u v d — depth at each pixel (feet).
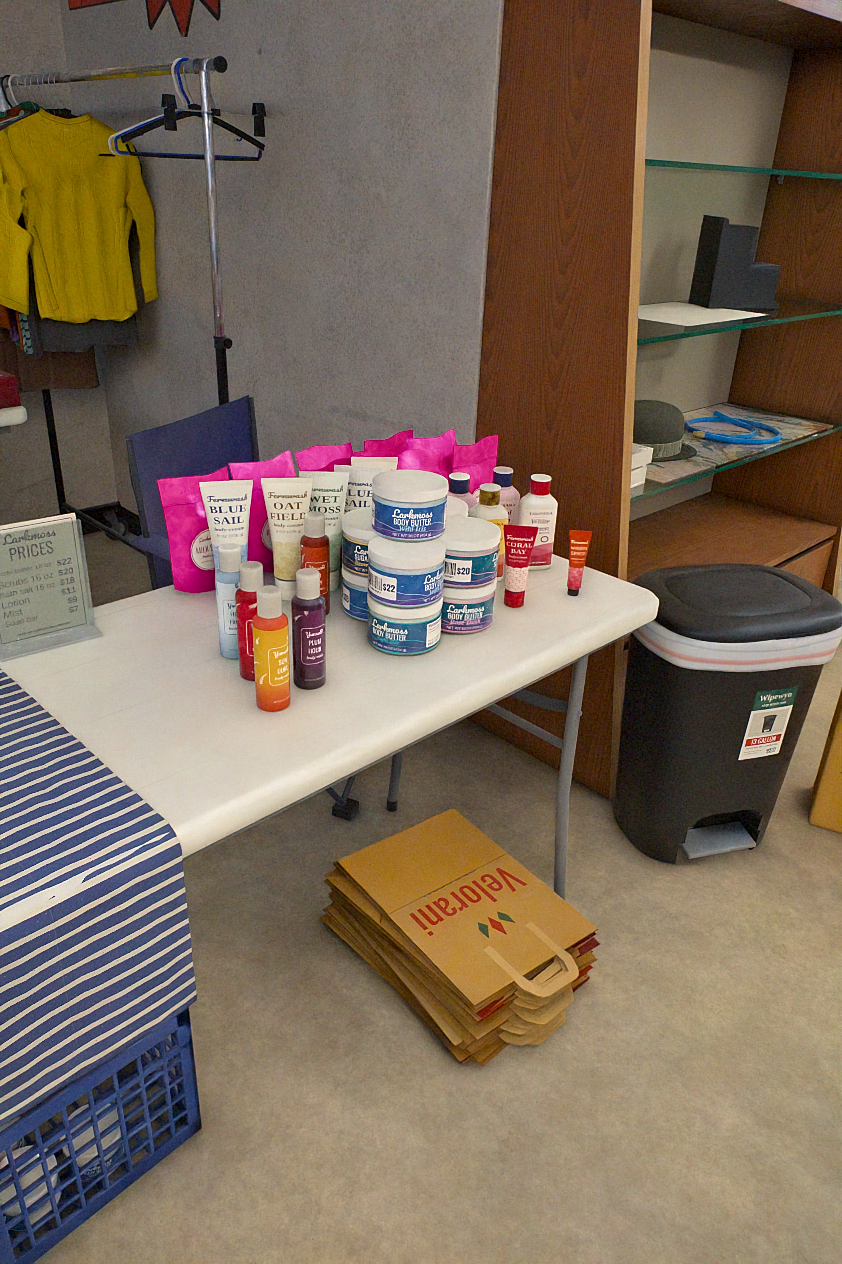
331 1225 4.431
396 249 7.488
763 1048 5.444
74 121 8.852
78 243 9.282
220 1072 5.156
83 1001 3.263
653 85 7.465
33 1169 4.377
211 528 4.869
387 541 4.544
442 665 4.524
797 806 7.603
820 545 9.650
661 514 9.880
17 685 4.167
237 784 3.585
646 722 6.516
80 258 9.348
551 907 5.719
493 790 7.635
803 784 7.889
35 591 4.475
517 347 6.914
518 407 7.075
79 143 8.938
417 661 4.551
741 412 9.679
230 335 9.550
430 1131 4.887
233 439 7.924
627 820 7.060
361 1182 4.625
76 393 11.732
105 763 3.675
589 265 6.263
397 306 7.668
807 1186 4.698
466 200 6.827
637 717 6.635
